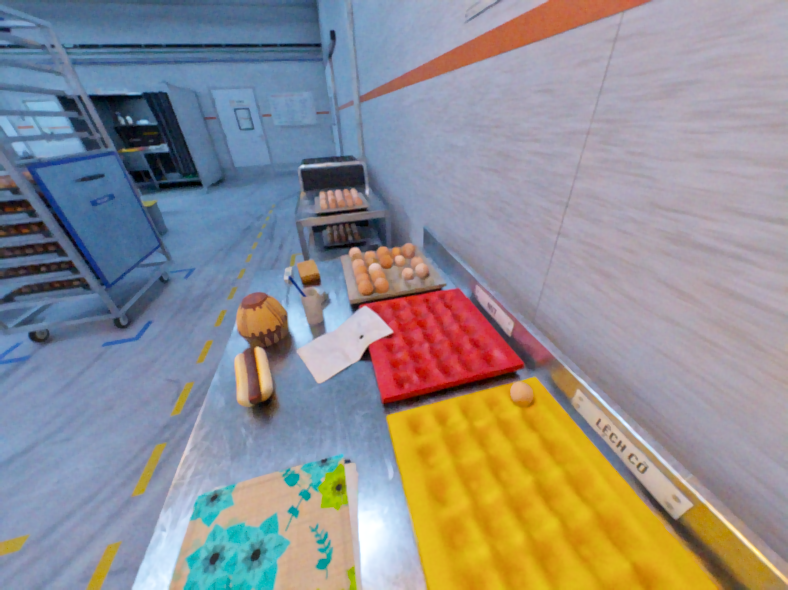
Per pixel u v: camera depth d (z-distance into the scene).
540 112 0.555
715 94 0.312
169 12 5.758
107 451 1.324
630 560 0.309
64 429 1.432
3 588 0.940
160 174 7.014
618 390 0.486
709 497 0.304
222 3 5.835
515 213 0.679
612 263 0.460
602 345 0.502
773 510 0.319
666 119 0.358
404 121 1.404
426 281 0.858
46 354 1.924
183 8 5.777
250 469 0.431
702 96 0.322
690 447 0.391
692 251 0.354
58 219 1.928
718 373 0.348
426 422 0.470
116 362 1.828
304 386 0.560
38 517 1.109
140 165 6.317
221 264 3.032
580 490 0.384
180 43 6.019
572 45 0.467
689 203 0.349
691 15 0.320
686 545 0.325
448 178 1.013
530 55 0.557
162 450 1.316
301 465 0.430
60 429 1.433
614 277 0.460
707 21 0.309
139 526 1.069
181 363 1.793
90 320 1.977
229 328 2.078
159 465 1.259
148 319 2.222
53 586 0.938
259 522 0.370
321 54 6.682
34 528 1.079
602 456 0.400
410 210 1.552
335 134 5.803
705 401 0.366
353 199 1.601
